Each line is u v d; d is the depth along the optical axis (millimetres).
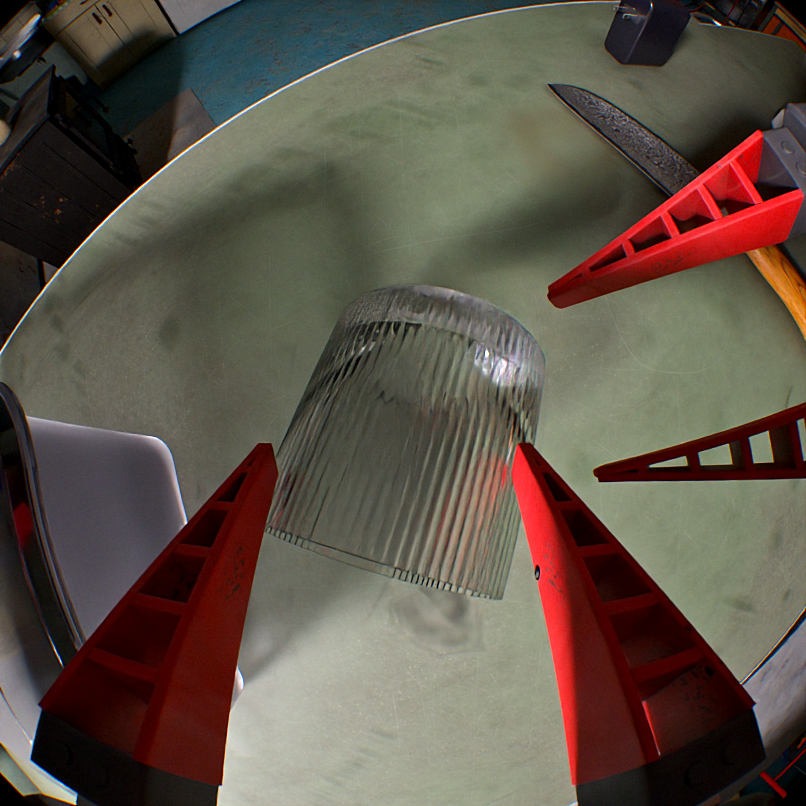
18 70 764
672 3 133
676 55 223
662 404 202
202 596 59
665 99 218
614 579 69
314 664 200
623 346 205
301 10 1349
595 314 208
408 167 220
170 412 215
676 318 205
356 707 196
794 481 191
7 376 228
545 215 213
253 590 205
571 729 53
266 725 197
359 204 219
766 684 221
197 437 213
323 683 199
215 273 220
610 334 206
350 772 192
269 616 204
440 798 186
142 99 1351
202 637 55
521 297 210
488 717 192
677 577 193
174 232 225
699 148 213
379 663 199
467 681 195
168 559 66
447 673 196
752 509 192
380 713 195
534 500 92
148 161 1293
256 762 194
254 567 87
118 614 51
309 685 199
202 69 1339
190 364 217
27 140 518
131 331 221
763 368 199
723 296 204
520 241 213
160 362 218
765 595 185
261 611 204
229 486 88
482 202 216
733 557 191
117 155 942
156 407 216
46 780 189
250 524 87
